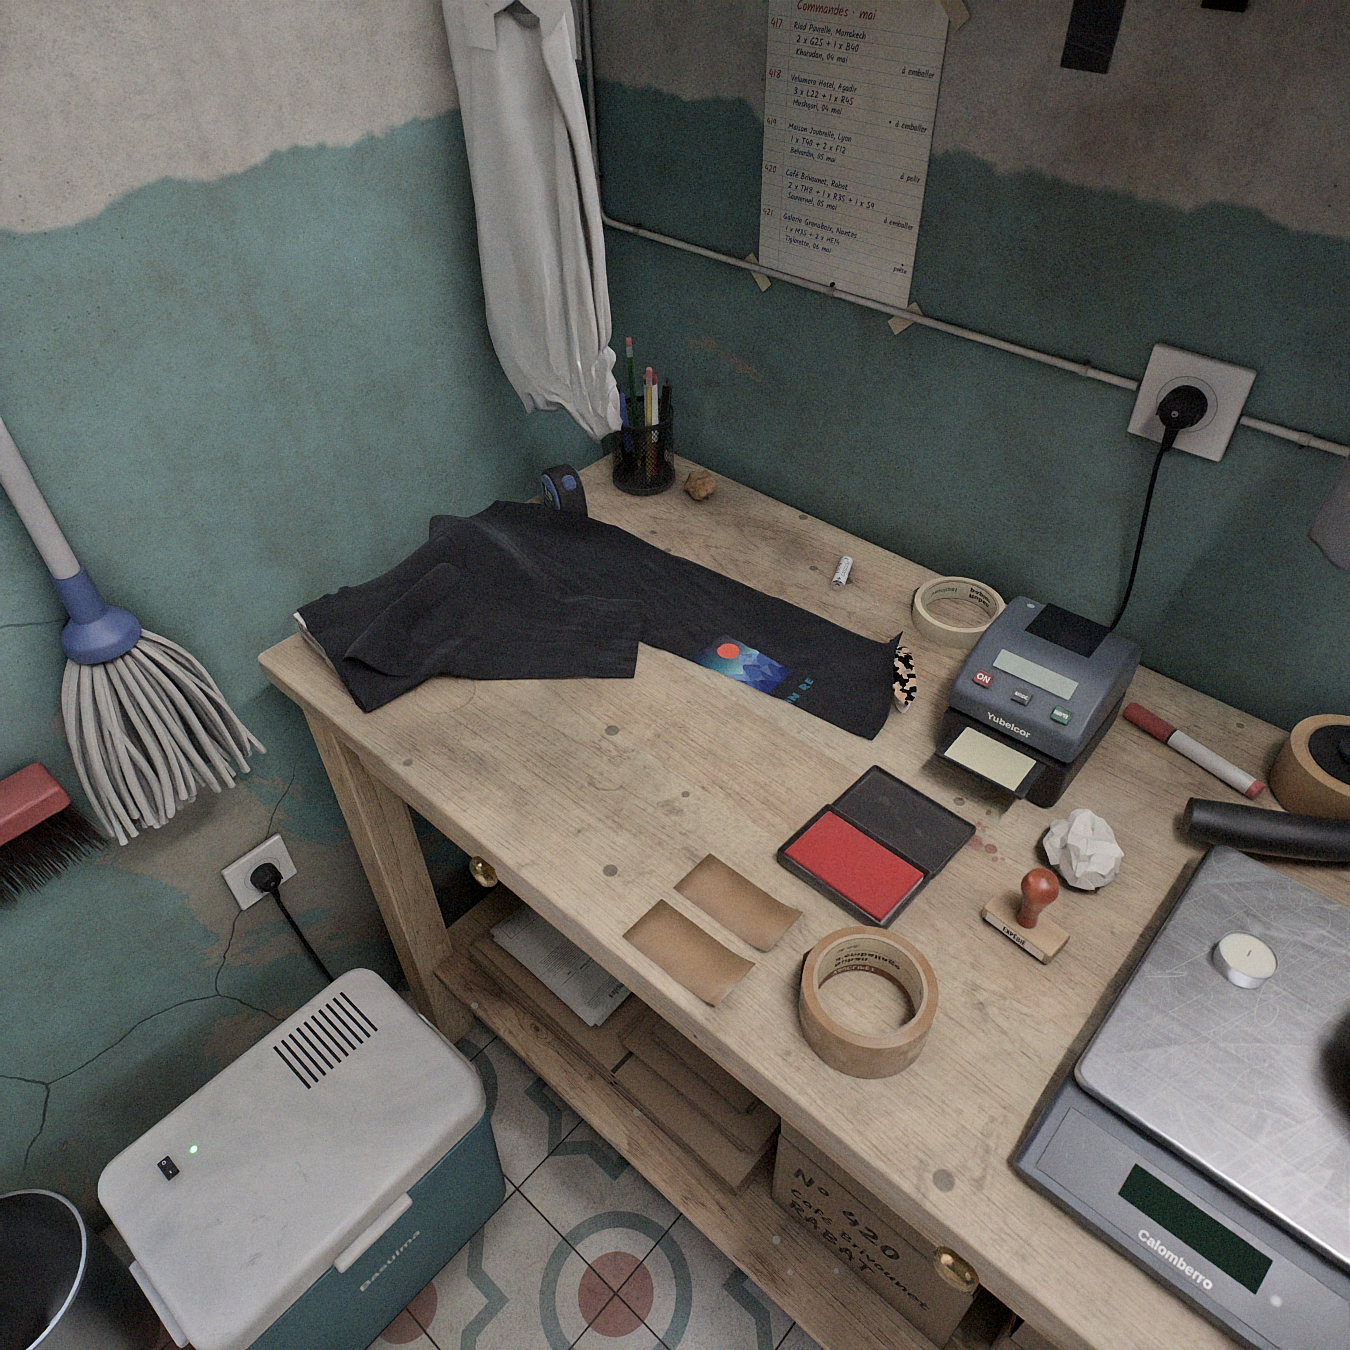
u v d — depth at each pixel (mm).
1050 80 809
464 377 1216
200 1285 1065
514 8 1046
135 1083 1338
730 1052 746
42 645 975
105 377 908
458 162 1078
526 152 911
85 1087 1275
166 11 816
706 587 1137
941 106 879
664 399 1220
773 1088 726
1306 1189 609
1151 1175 635
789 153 1003
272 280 983
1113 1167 643
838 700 1000
